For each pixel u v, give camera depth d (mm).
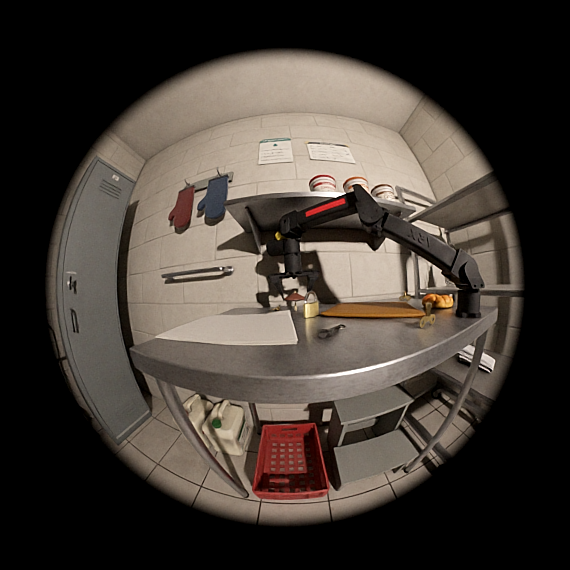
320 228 613
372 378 112
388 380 111
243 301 638
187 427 152
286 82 319
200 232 647
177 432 441
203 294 646
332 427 459
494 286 166
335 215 341
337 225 572
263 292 633
